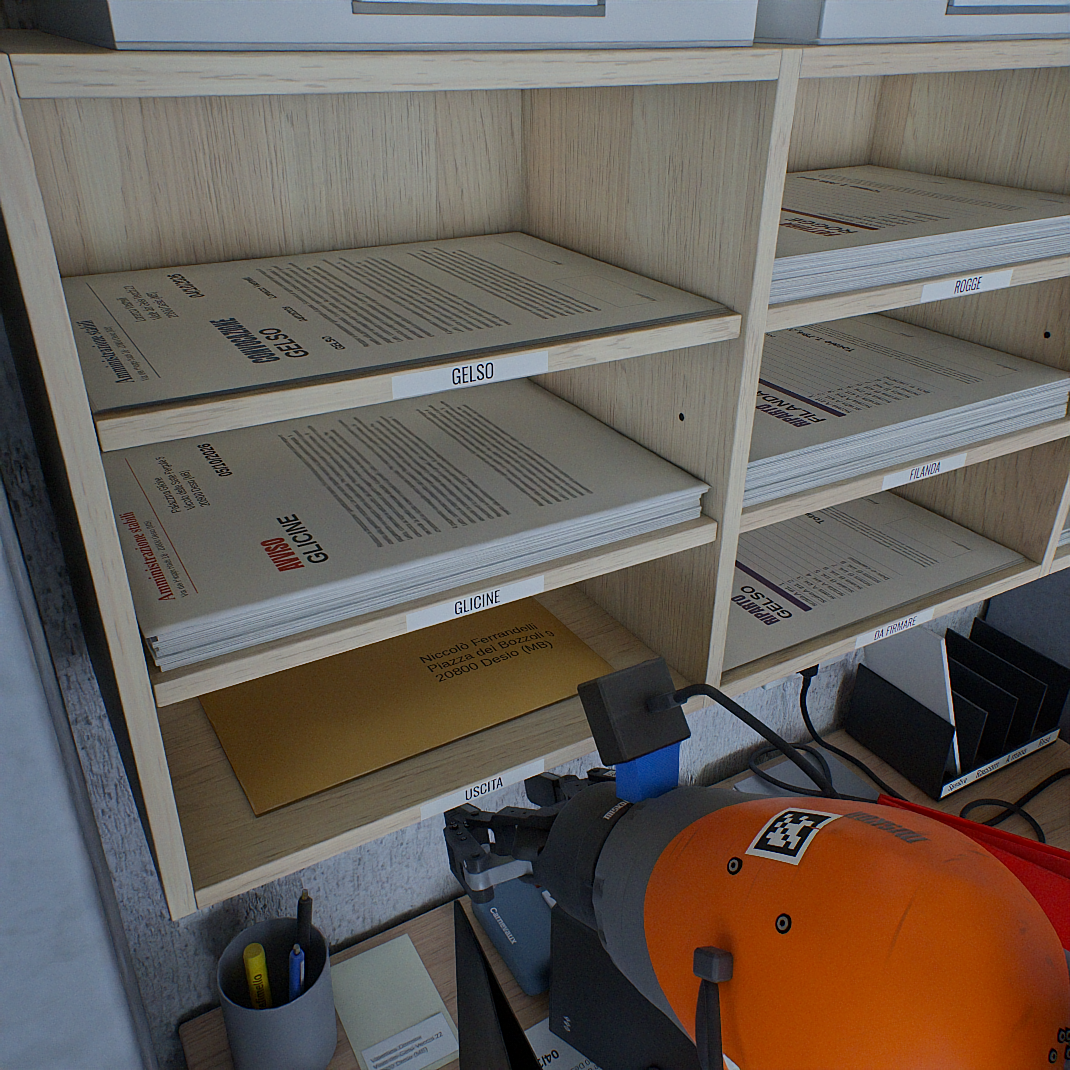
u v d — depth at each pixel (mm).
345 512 500
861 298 520
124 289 499
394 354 413
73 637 631
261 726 545
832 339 741
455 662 595
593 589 679
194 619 412
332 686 573
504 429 602
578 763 943
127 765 490
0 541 169
